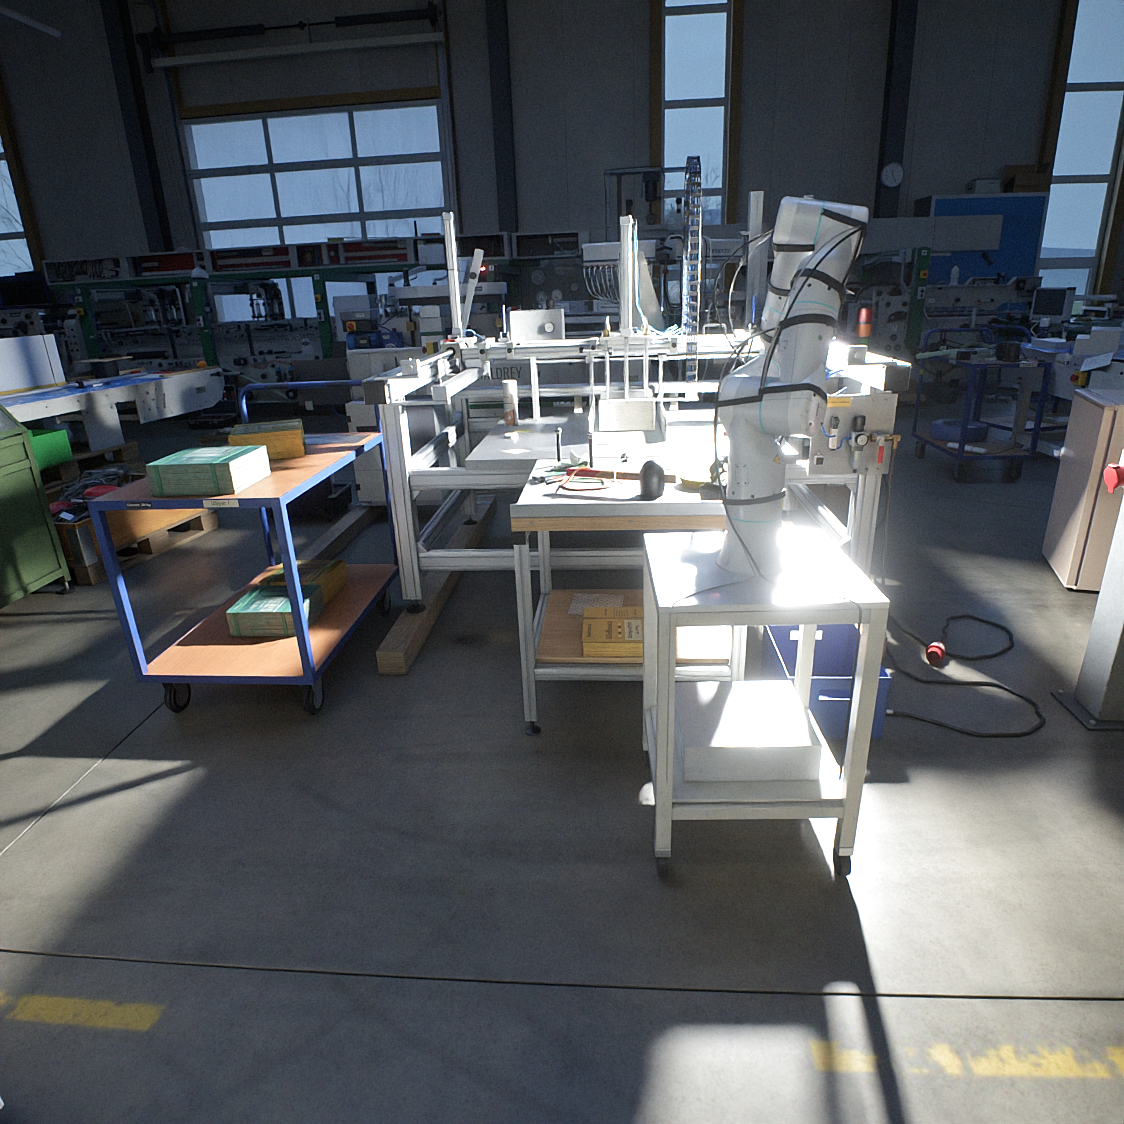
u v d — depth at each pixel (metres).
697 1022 1.378
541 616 2.590
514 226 10.696
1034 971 1.440
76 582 3.757
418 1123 1.223
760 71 9.977
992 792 1.955
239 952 1.567
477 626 3.074
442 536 4.228
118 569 2.251
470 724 2.379
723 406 1.530
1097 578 3.095
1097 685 2.223
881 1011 1.379
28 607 3.462
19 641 3.104
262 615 2.578
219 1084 1.294
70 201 11.335
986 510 4.289
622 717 2.383
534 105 10.358
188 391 5.664
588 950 1.543
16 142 11.058
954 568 3.463
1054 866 1.697
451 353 3.079
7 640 3.118
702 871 1.741
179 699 2.493
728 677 2.180
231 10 10.206
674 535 1.876
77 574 3.693
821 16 9.680
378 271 9.791
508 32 10.051
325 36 10.240
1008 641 2.755
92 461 5.230
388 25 10.132
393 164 10.626
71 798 2.084
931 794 1.961
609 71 10.128
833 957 1.499
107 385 5.009
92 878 1.785
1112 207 10.130
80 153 11.063
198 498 2.130
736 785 1.702
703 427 3.166
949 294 8.080
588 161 10.568
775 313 1.661
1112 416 2.874
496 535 4.206
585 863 1.782
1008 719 2.273
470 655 2.832
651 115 10.165
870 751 2.154
